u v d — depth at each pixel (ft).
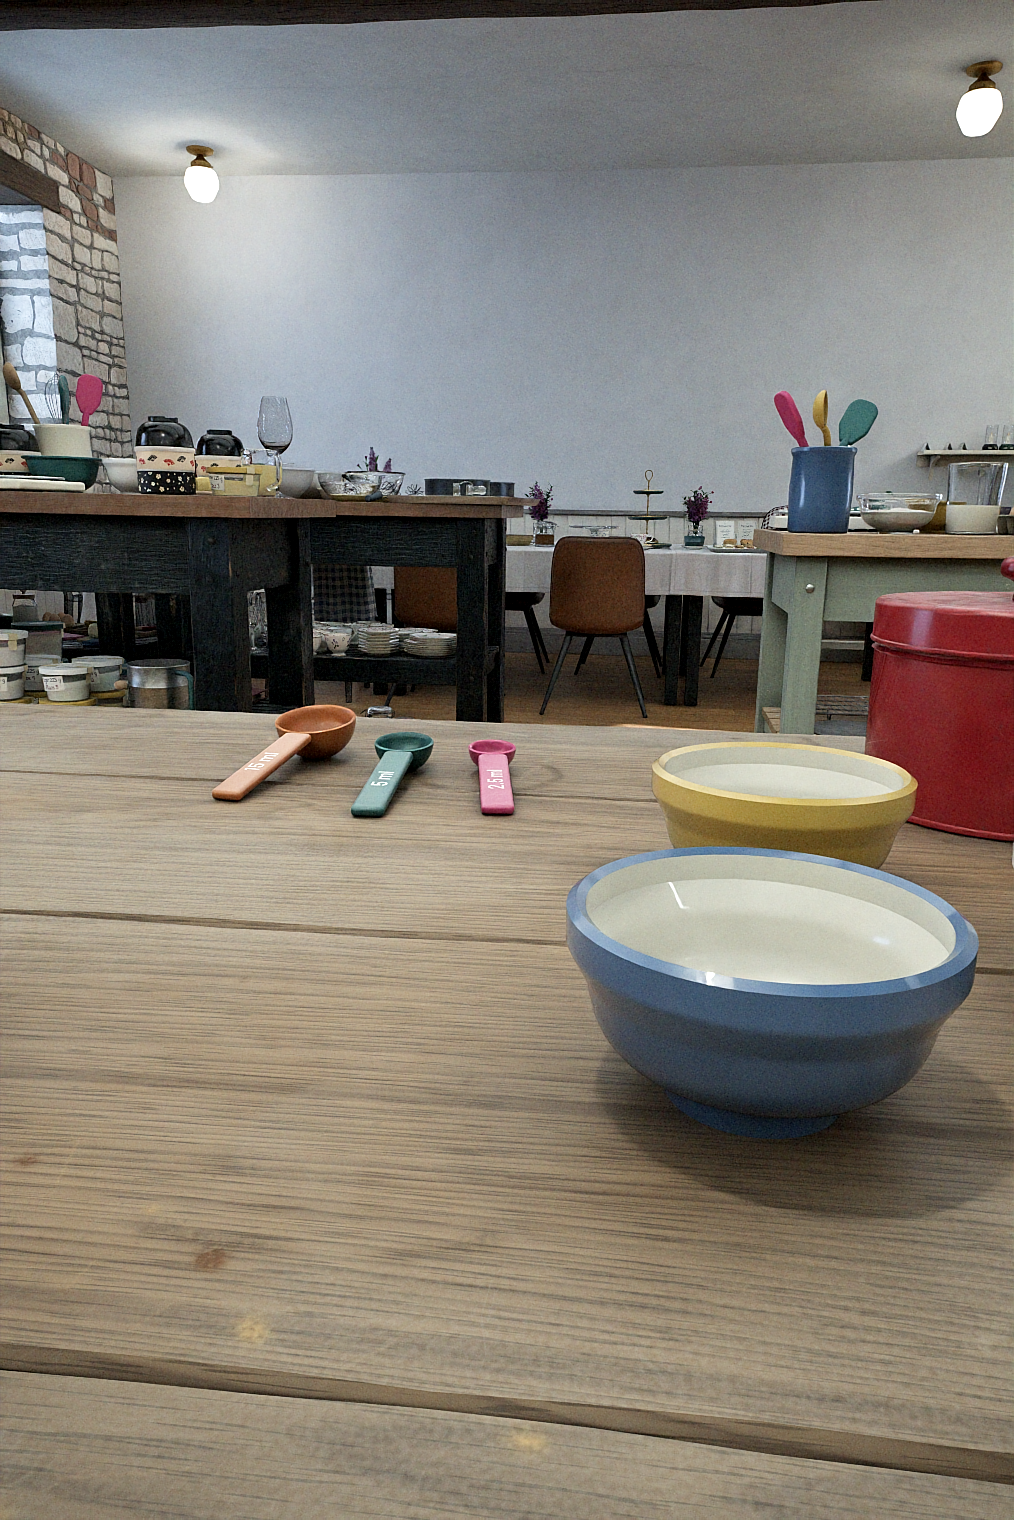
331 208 22.486
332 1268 0.636
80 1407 0.540
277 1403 0.542
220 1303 0.608
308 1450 0.516
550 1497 0.494
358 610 12.967
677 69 16.837
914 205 21.182
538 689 18.962
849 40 15.797
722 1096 0.716
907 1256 0.656
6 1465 0.508
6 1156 0.742
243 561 7.174
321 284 22.847
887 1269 0.644
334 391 23.309
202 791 1.686
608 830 1.513
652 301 22.132
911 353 21.771
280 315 23.091
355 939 1.117
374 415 23.320
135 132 20.151
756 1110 0.718
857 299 21.669
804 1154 0.756
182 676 7.559
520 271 22.310
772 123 19.084
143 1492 0.495
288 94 18.117
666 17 15.114
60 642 8.666
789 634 6.659
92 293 22.231
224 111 18.963
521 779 1.793
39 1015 0.944
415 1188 0.711
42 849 1.393
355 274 22.718
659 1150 0.757
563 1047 0.899
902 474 22.299
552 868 1.348
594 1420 0.541
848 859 1.140
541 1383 0.556
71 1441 0.521
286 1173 0.725
